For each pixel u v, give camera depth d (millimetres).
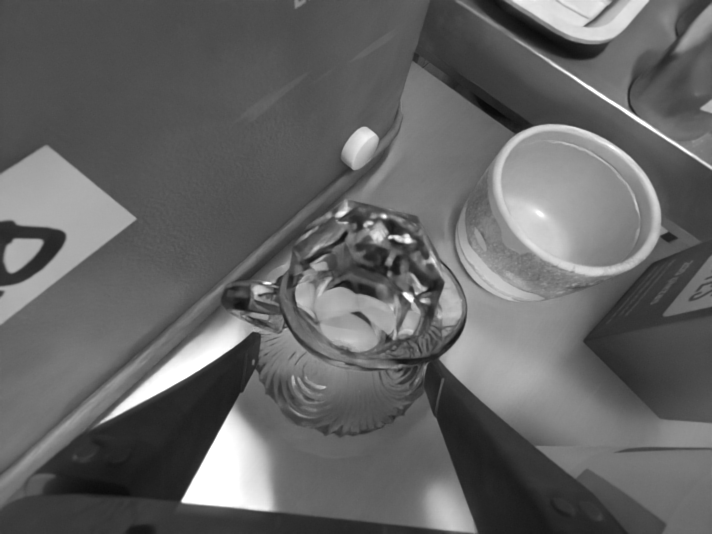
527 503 80
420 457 185
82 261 97
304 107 128
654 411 202
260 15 87
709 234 261
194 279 153
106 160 81
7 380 106
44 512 53
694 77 229
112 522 53
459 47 292
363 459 183
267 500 173
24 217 75
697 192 247
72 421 149
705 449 99
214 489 172
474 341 209
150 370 188
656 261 234
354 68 136
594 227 205
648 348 178
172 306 154
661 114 255
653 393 194
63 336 112
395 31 141
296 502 173
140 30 68
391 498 178
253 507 171
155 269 126
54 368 120
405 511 176
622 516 90
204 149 103
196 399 98
